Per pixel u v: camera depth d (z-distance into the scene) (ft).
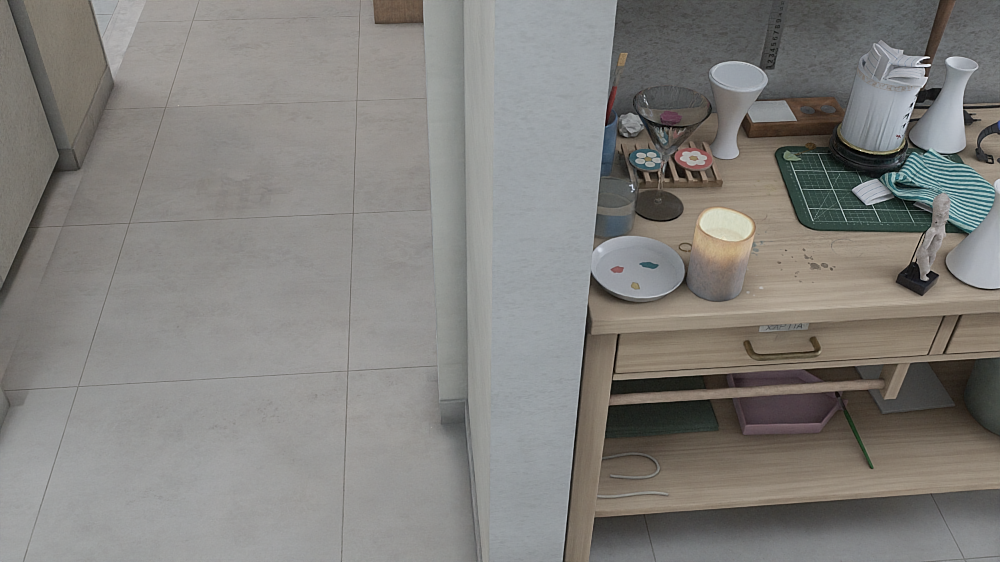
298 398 7.186
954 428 6.137
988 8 5.277
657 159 5.031
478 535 6.055
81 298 7.962
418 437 6.928
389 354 7.541
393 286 8.137
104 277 8.161
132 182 9.182
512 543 5.089
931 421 6.177
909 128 5.445
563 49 3.256
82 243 8.492
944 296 4.387
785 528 6.405
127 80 10.594
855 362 4.679
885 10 5.225
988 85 5.602
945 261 4.573
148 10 11.856
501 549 5.115
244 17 11.759
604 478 5.799
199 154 9.551
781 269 4.509
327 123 10.012
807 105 5.448
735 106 4.937
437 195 5.734
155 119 10.014
